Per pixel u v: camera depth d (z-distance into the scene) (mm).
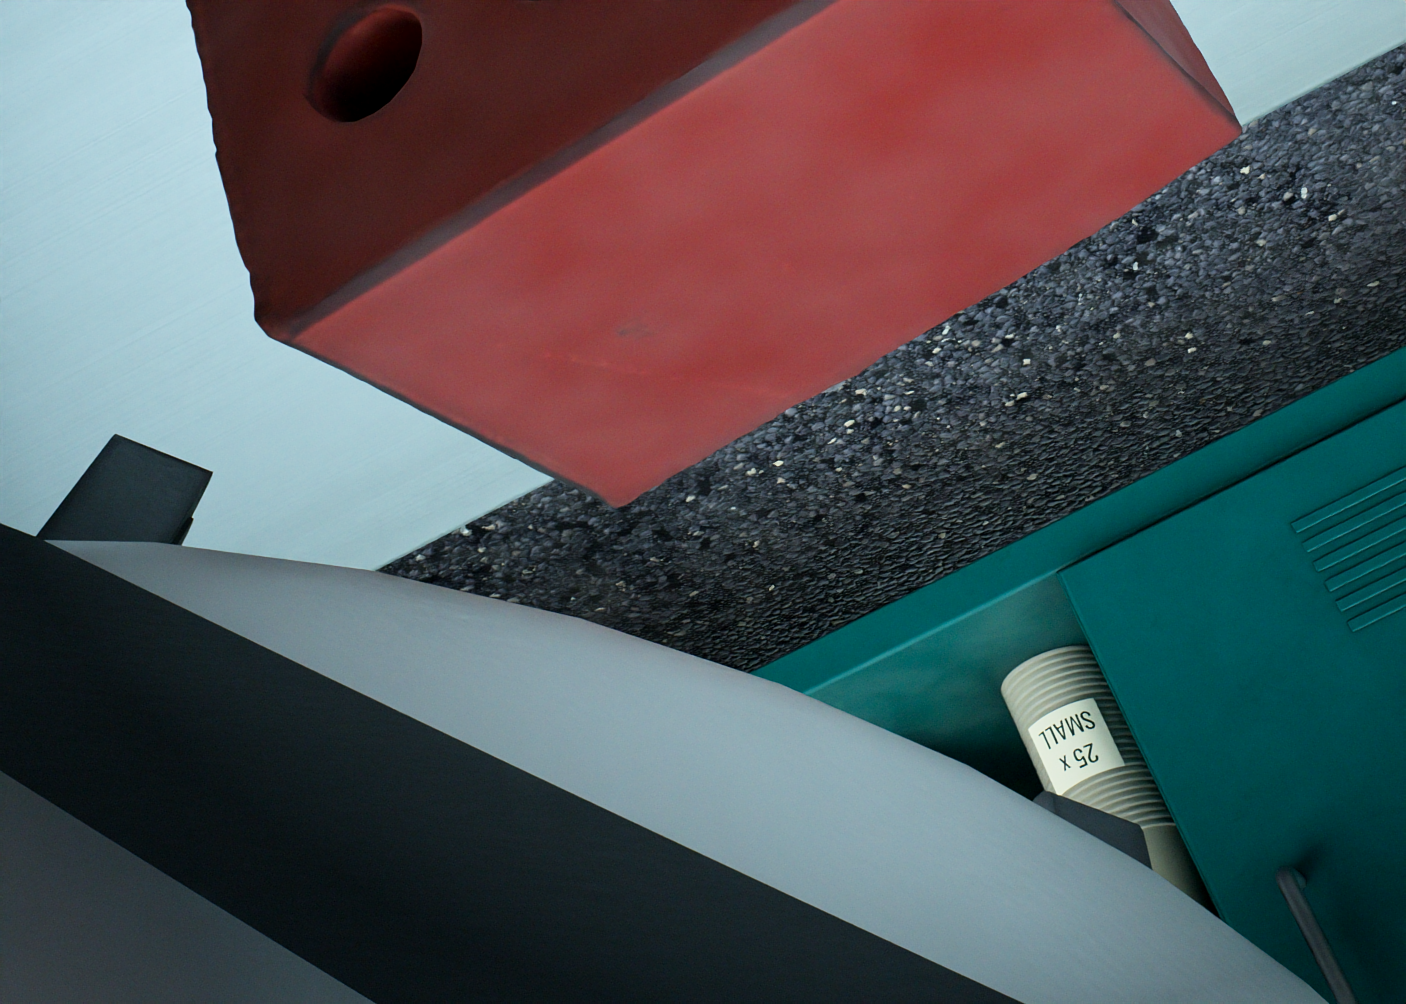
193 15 246
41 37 249
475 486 324
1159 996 59
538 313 223
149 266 277
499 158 212
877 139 219
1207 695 1595
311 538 322
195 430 299
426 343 221
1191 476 1718
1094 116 226
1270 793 1538
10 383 284
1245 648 1604
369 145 222
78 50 251
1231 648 1608
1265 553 1640
